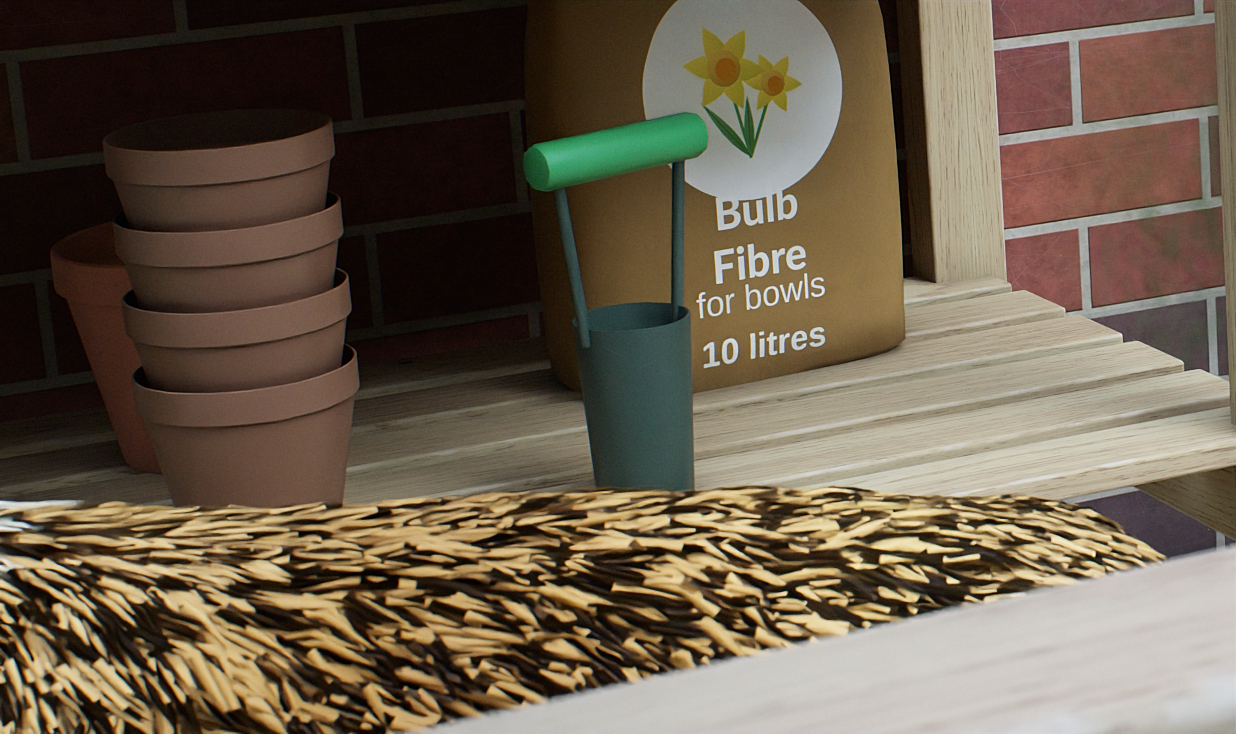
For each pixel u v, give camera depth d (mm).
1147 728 556
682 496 1205
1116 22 2558
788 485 1976
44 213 2194
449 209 2328
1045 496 1958
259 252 1781
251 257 1779
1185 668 569
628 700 564
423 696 1100
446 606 1122
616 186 2113
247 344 1788
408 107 2300
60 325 2213
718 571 1156
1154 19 2574
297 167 1790
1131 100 2577
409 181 2310
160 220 1779
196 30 2219
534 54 2133
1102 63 2559
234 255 1775
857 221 2210
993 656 578
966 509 1243
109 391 2024
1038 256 2564
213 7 2222
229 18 2228
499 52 2324
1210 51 2604
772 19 2159
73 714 1071
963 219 2447
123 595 1104
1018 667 572
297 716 1087
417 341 2335
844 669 575
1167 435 2029
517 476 1998
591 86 2097
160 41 2209
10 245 2187
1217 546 2696
